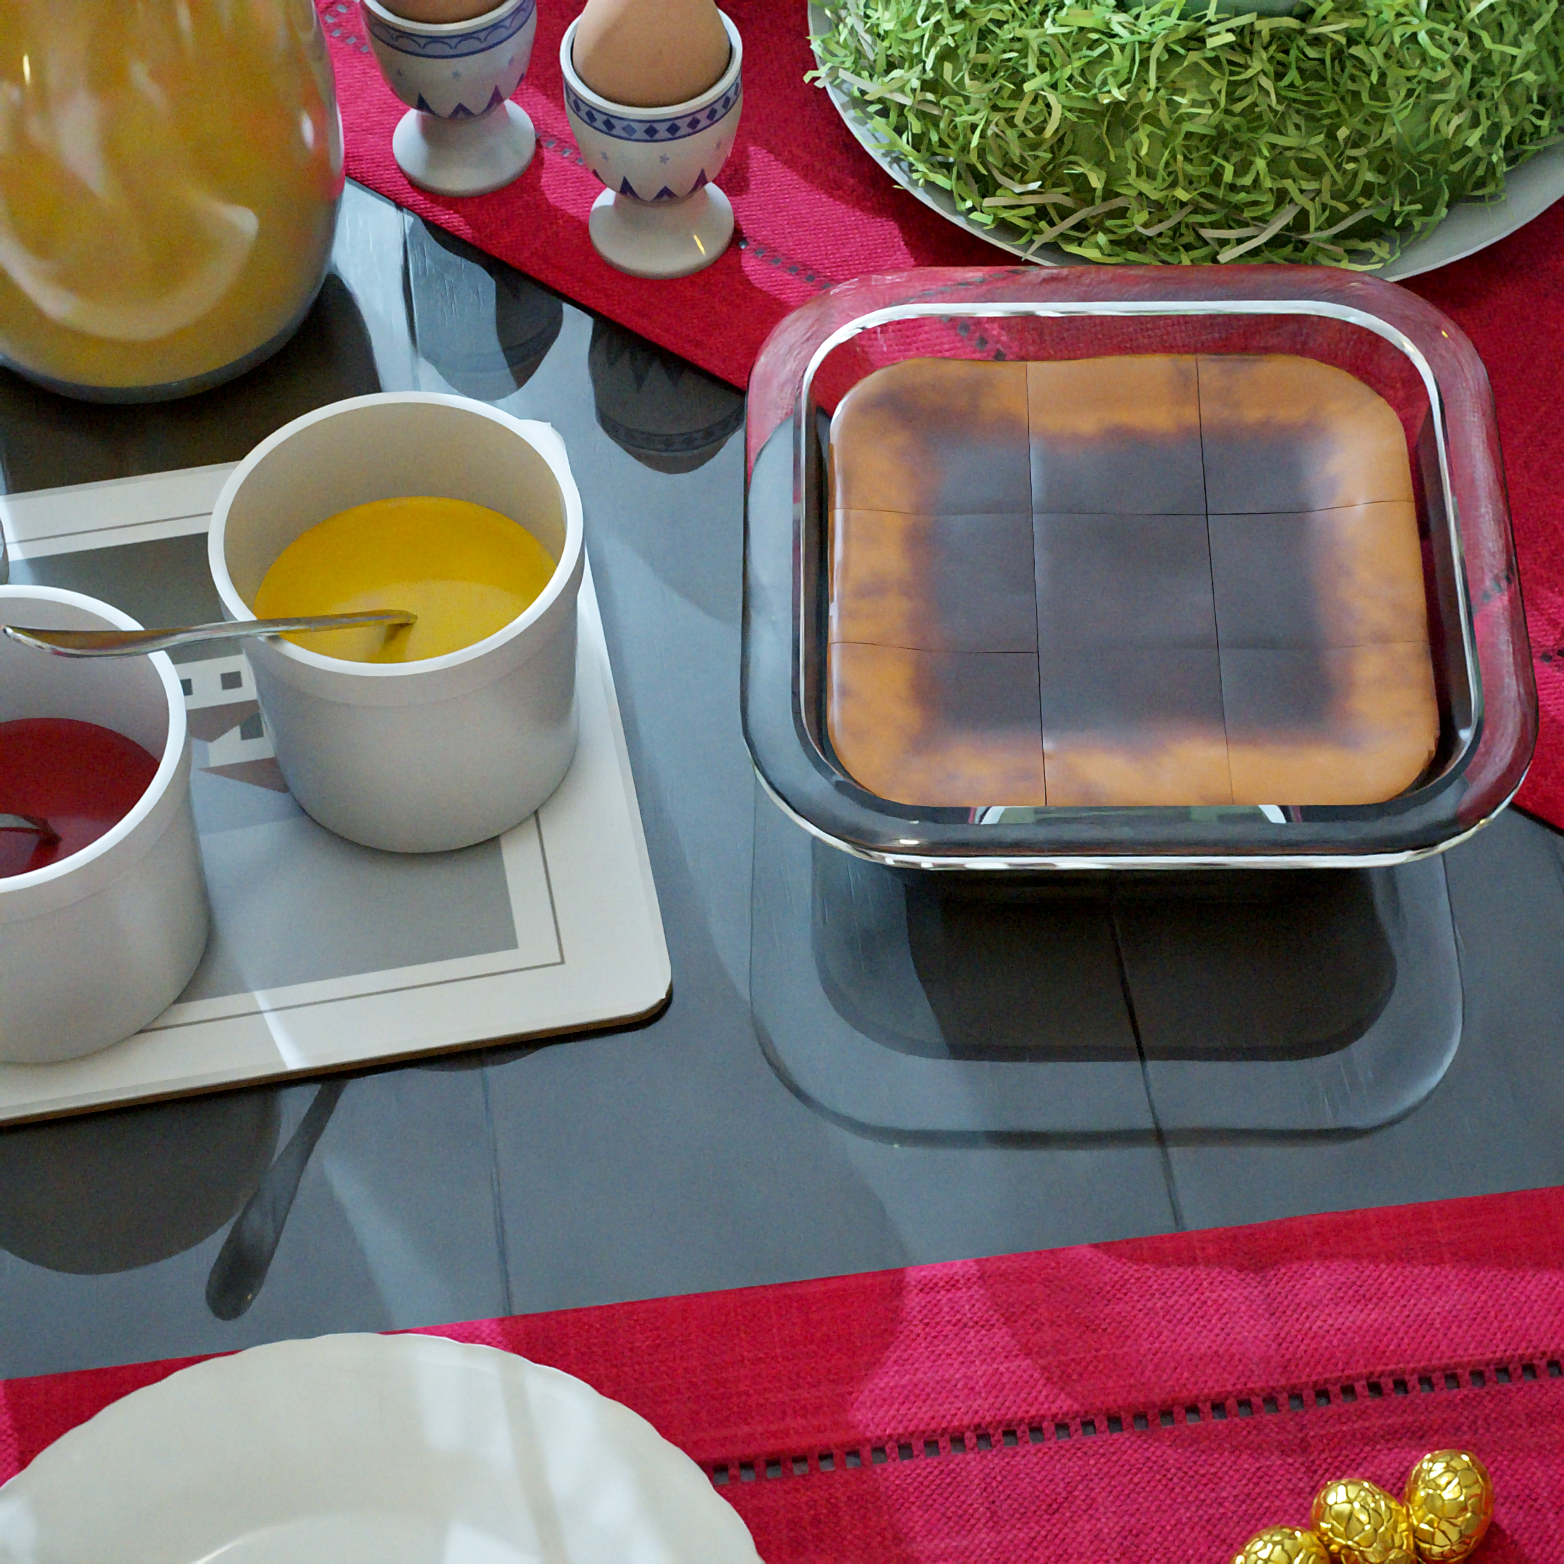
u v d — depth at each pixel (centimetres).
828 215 103.3
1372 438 90.7
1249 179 96.8
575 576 84.8
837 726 85.5
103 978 83.6
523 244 102.7
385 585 88.6
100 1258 84.1
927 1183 84.9
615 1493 77.6
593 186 104.1
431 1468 78.6
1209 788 84.3
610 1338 81.6
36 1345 82.8
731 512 97.6
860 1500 79.2
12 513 96.6
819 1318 81.9
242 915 88.6
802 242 102.7
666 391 100.4
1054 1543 78.5
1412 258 98.7
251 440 99.5
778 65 107.1
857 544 89.0
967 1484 79.4
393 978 87.4
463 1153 85.7
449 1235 84.3
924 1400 80.6
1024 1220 84.3
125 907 82.1
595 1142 85.7
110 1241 84.4
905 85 100.4
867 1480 79.5
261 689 86.4
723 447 99.1
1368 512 89.2
